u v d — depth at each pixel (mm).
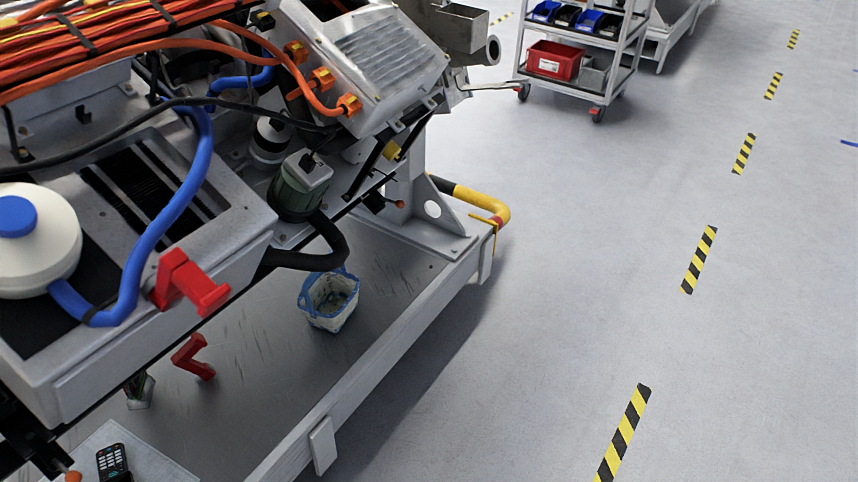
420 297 1877
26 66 788
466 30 1582
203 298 725
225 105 1081
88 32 854
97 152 943
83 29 858
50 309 790
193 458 1426
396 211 2100
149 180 990
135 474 1389
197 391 1577
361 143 1402
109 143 953
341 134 1314
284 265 1281
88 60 846
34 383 743
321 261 1301
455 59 1775
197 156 947
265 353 1683
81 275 829
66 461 1107
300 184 1269
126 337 838
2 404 987
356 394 1686
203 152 952
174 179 1009
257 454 1437
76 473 1031
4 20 807
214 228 962
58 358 768
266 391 1582
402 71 1228
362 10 1270
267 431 1487
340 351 1695
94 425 1491
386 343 1732
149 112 985
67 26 844
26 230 718
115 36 877
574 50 3398
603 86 3268
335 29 1198
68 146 919
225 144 1399
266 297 1860
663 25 3820
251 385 1596
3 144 874
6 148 873
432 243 2066
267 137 1316
